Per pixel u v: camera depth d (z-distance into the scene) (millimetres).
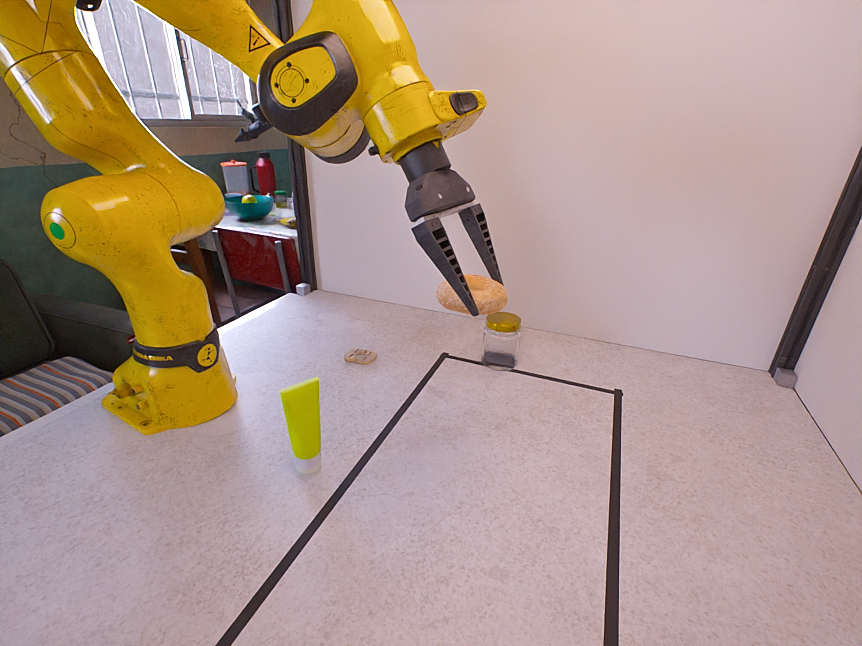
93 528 548
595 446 709
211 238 2051
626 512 591
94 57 590
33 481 614
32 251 1689
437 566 512
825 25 719
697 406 818
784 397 854
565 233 986
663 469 667
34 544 527
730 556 537
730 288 909
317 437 616
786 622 469
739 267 889
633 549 541
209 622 451
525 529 562
